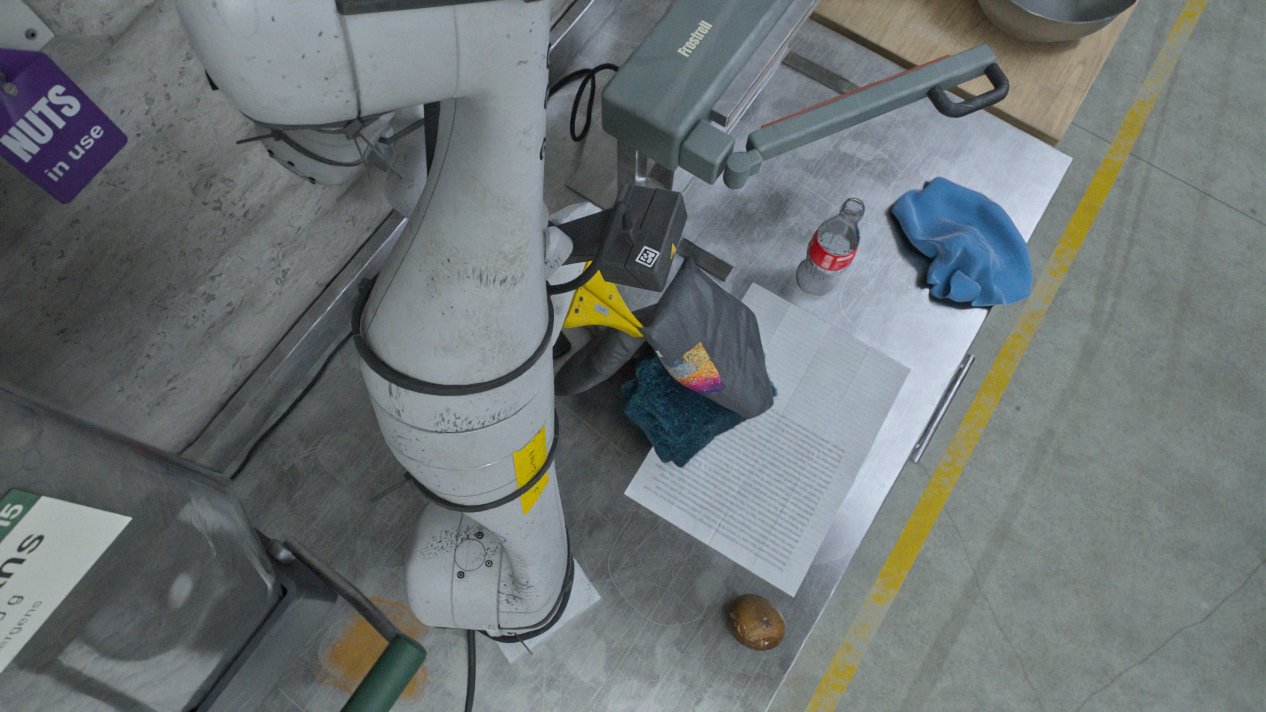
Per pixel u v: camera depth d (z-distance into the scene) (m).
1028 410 1.845
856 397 0.930
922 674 1.655
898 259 0.990
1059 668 1.663
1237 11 2.239
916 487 1.783
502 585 0.526
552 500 0.485
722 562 0.868
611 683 0.826
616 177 1.017
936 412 1.034
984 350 1.892
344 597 0.467
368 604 0.456
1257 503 1.782
